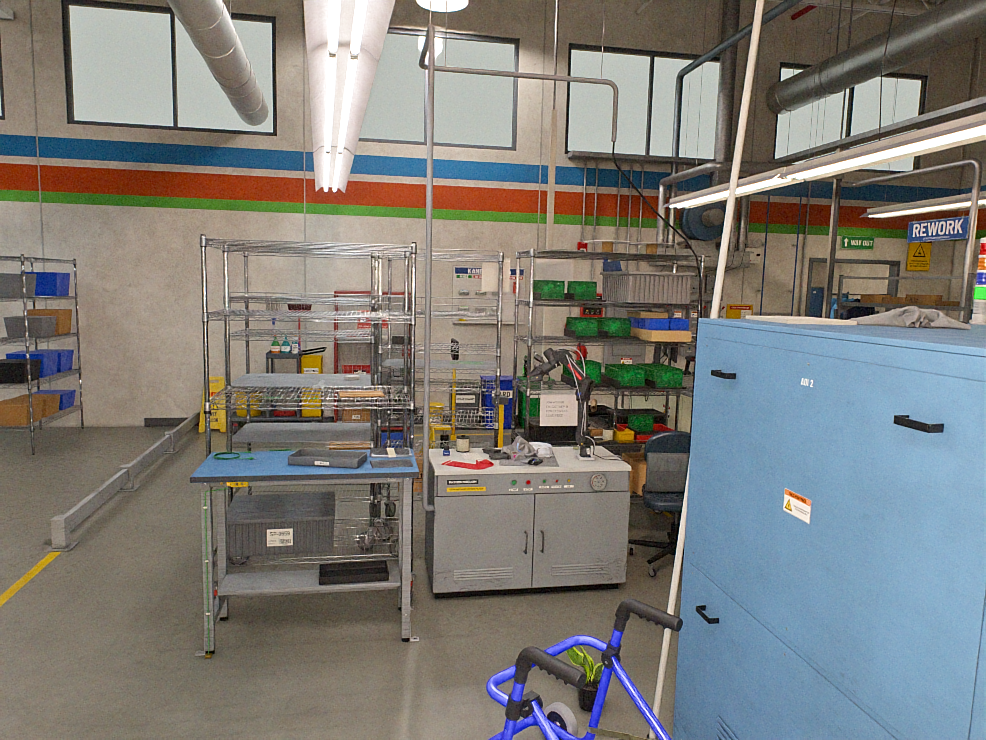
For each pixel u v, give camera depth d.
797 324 2.029
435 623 3.557
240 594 3.527
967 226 6.154
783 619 1.841
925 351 1.384
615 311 8.744
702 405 2.282
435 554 3.745
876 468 1.510
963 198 7.580
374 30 2.873
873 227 9.407
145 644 3.283
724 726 2.127
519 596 3.892
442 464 3.812
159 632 3.398
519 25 8.259
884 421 1.488
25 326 6.407
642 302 4.633
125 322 7.903
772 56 8.857
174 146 7.763
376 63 3.231
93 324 7.847
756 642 1.967
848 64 7.423
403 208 8.286
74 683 2.955
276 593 3.559
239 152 7.889
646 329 4.748
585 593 3.951
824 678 1.679
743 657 2.033
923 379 1.385
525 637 3.438
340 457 3.415
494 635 3.450
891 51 6.846
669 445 4.513
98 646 3.255
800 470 1.772
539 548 3.847
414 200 8.297
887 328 1.921
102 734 2.631
